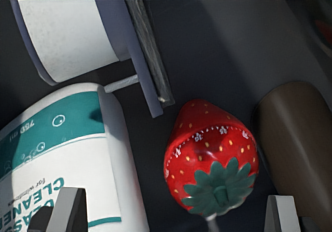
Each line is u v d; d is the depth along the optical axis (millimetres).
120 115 369
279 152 390
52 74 276
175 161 363
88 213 305
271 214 161
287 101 402
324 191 363
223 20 368
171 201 468
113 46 269
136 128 409
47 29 258
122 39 266
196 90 400
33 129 356
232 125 366
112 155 333
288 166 382
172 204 471
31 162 342
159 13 354
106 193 312
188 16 360
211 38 375
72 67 275
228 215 482
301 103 399
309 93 407
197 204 369
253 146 368
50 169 331
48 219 162
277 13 374
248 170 362
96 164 325
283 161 386
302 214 371
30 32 258
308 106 397
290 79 414
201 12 360
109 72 373
